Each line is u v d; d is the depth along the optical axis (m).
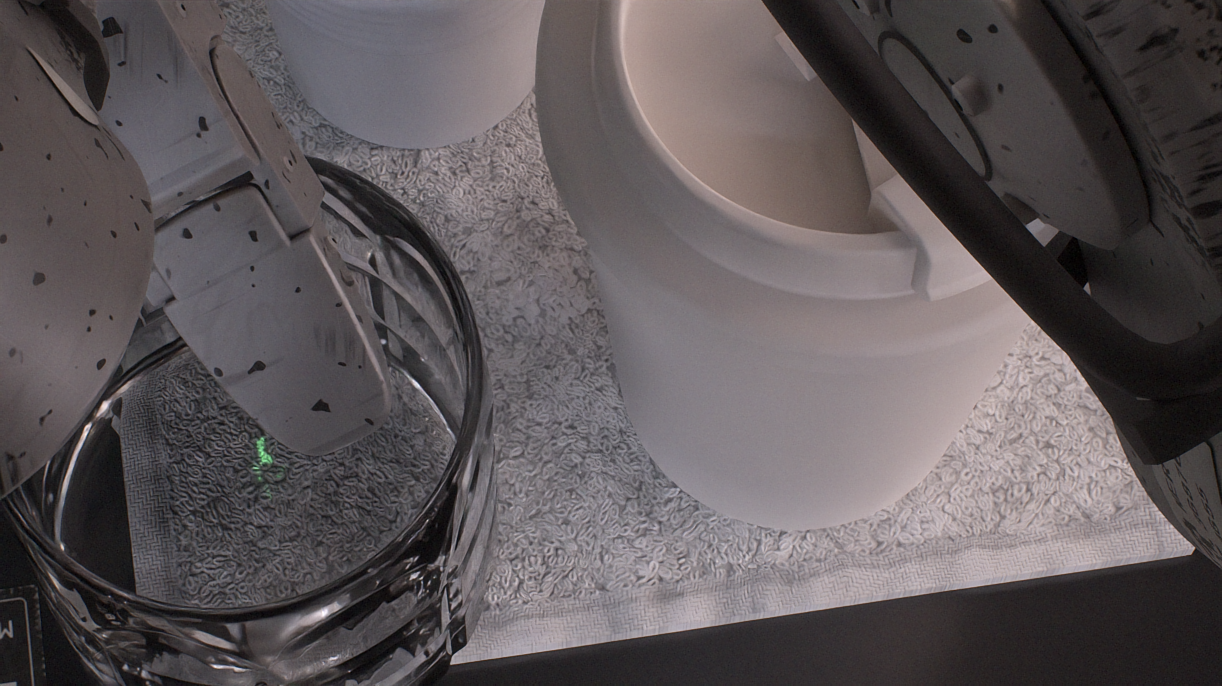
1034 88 0.248
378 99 0.587
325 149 0.610
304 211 0.443
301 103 0.614
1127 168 0.252
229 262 0.443
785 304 0.467
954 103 0.257
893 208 0.455
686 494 0.585
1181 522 0.286
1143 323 0.277
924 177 0.239
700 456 0.553
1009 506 0.585
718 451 0.543
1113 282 0.282
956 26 0.251
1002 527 0.583
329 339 0.449
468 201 0.607
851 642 0.579
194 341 0.450
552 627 0.576
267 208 0.441
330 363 0.451
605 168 0.475
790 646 0.579
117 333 0.340
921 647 0.579
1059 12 0.246
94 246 0.337
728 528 0.583
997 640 0.580
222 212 0.441
